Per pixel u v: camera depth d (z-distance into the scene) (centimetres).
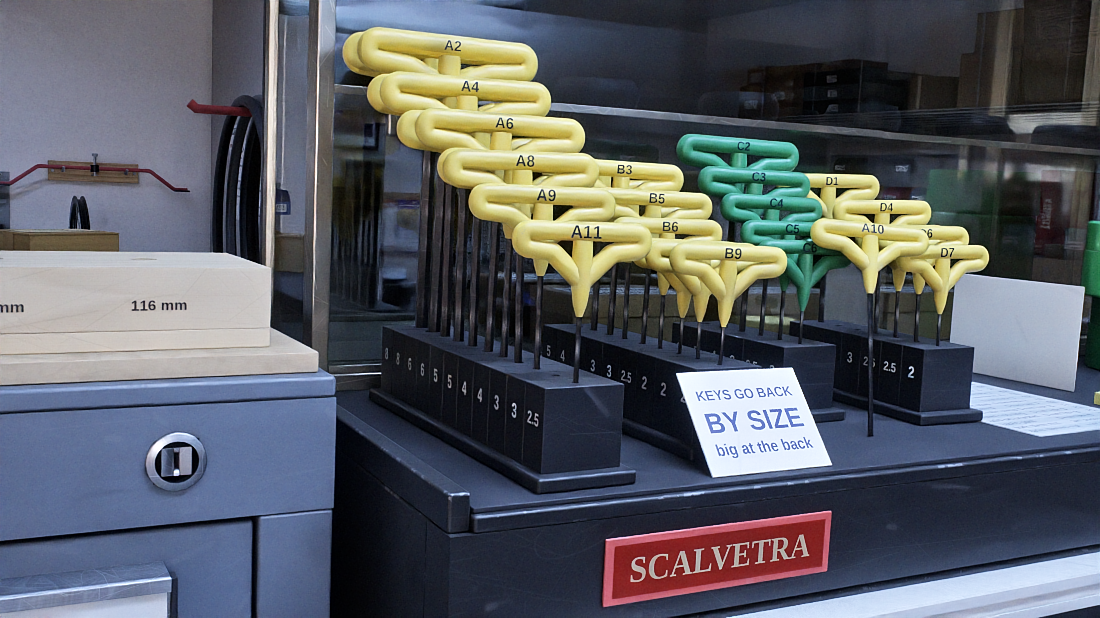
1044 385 96.2
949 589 67.0
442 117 64.1
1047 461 71.6
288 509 60.8
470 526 53.1
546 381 58.0
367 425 65.9
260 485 59.9
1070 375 94.2
